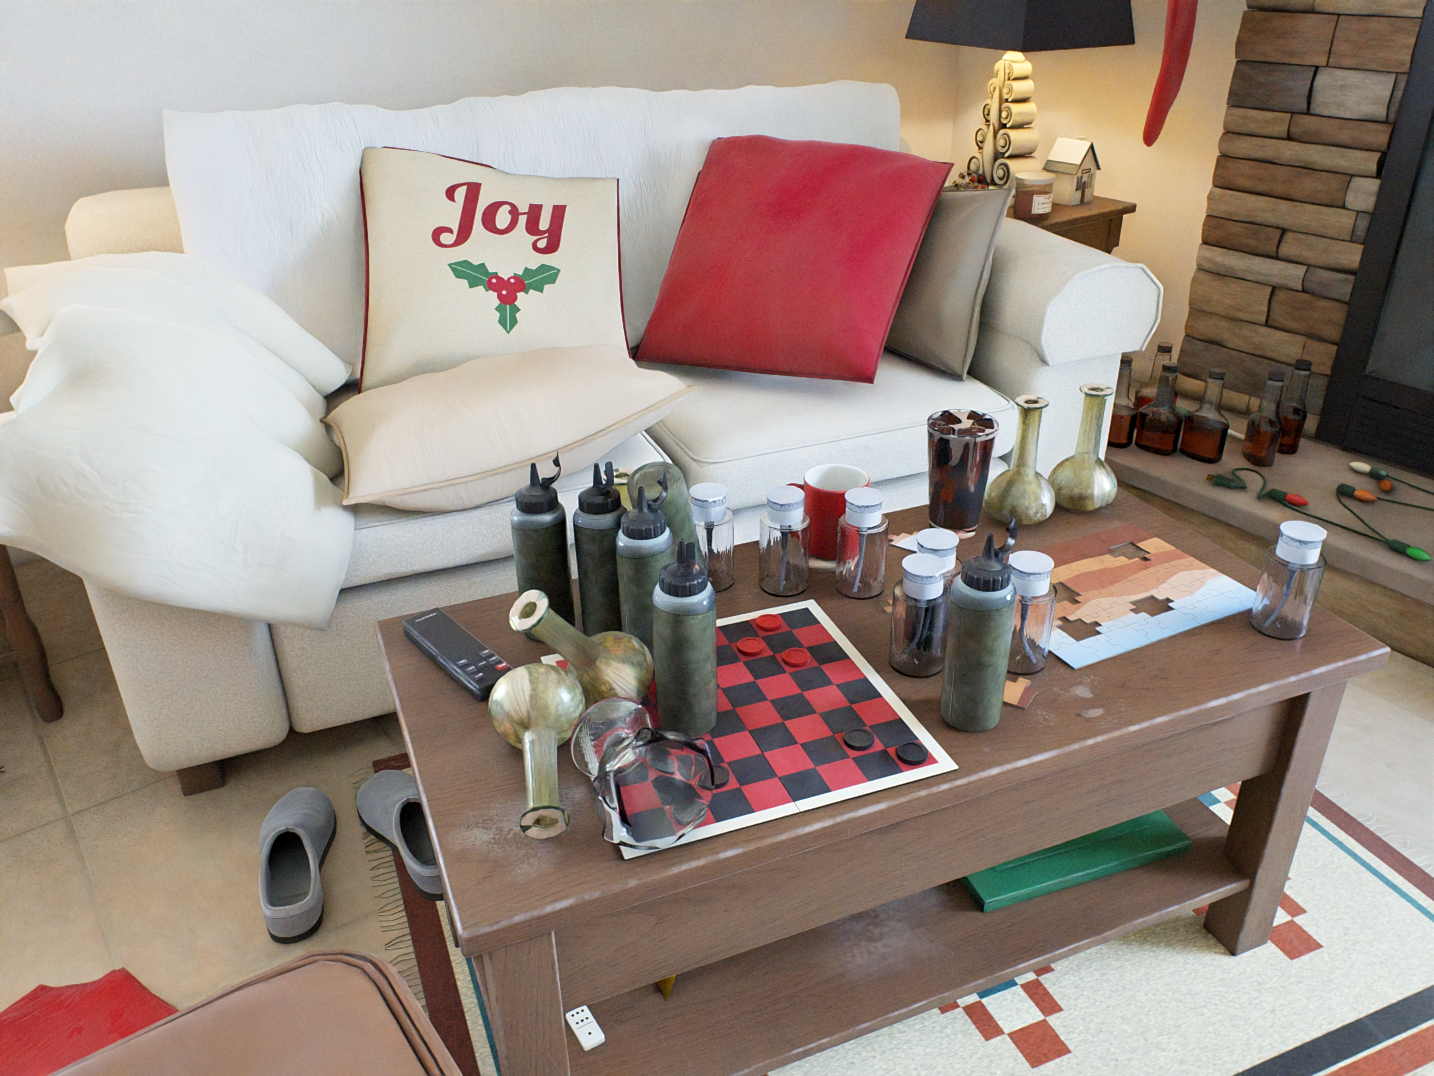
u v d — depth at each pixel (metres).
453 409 1.563
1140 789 1.213
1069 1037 1.322
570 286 1.890
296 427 1.586
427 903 1.519
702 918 1.036
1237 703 1.143
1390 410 2.279
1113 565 1.367
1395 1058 1.291
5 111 2.067
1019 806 1.145
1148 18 2.892
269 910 1.446
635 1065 1.153
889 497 1.955
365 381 1.815
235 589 1.476
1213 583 1.326
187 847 1.626
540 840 0.971
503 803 1.013
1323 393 2.383
